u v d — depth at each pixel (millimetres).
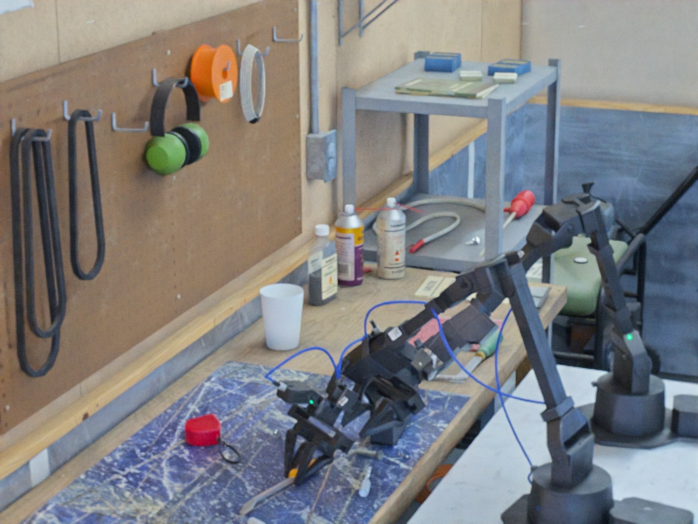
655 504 2323
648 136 5116
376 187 4017
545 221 2631
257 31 3168
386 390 2567
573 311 4256
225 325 3159
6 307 2404
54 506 2449
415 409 2521
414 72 3915
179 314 2970
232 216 3149
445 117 4514
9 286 2405
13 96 2360
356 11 3748
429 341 2607
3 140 2356
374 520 2398
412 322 2415
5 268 2390
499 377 3010
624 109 5118
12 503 2469
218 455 2630
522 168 5303
